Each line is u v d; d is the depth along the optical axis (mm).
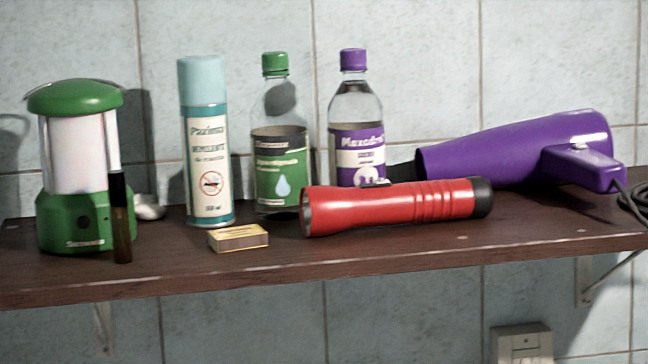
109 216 1091
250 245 1094
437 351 1383
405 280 1354
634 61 1341
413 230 1131
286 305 1335
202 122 1145
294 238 1121
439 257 1062
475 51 1304
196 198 1167
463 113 1318
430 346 1380
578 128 1255
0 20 1204
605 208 1182
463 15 1291
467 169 1245
